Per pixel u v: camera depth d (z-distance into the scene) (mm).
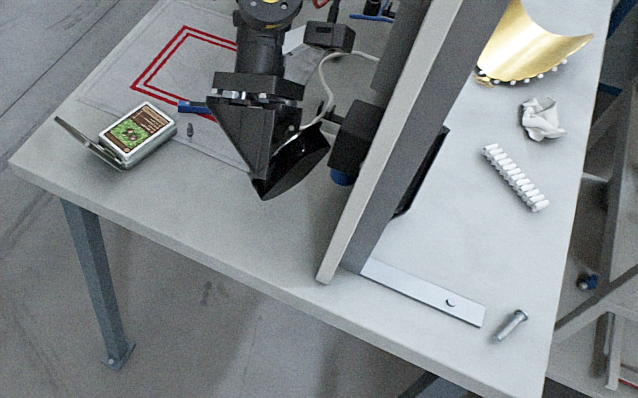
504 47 955
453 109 885
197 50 959
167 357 1528
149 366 1513
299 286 705
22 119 2031
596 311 1093
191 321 1588
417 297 692
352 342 1556
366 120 656
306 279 711
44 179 805
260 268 719
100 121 865
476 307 685
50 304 1615
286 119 653
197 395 1470
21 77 2157
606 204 1560
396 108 454
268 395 1471
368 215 620
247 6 518
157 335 1564
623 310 1056
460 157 828
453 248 738
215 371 1507
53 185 805
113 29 2326
